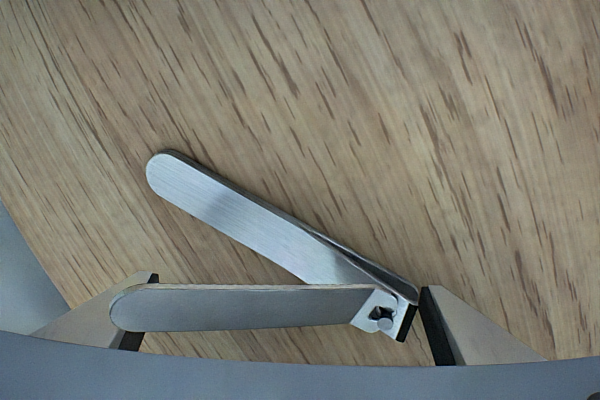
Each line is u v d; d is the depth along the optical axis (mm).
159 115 130
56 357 60
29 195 156
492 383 61
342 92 116
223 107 125
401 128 117
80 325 101
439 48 106
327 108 119
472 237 126
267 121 124
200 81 123
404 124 117
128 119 133
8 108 141
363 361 156
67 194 151
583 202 115
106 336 99
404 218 128
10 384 53
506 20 99
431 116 114
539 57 101
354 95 116
